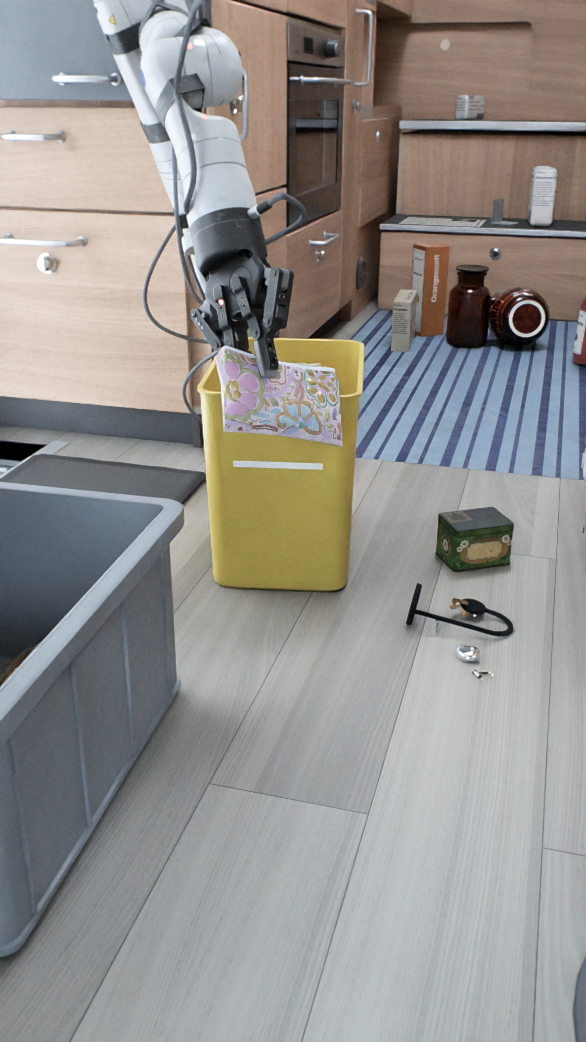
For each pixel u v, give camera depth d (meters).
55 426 1.821
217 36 0.984
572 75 2.986
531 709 1.001
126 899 0.762
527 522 1.442
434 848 0.815
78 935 0.729
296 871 0.791
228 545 1.213
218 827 0.838
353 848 0.815
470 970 0.702
